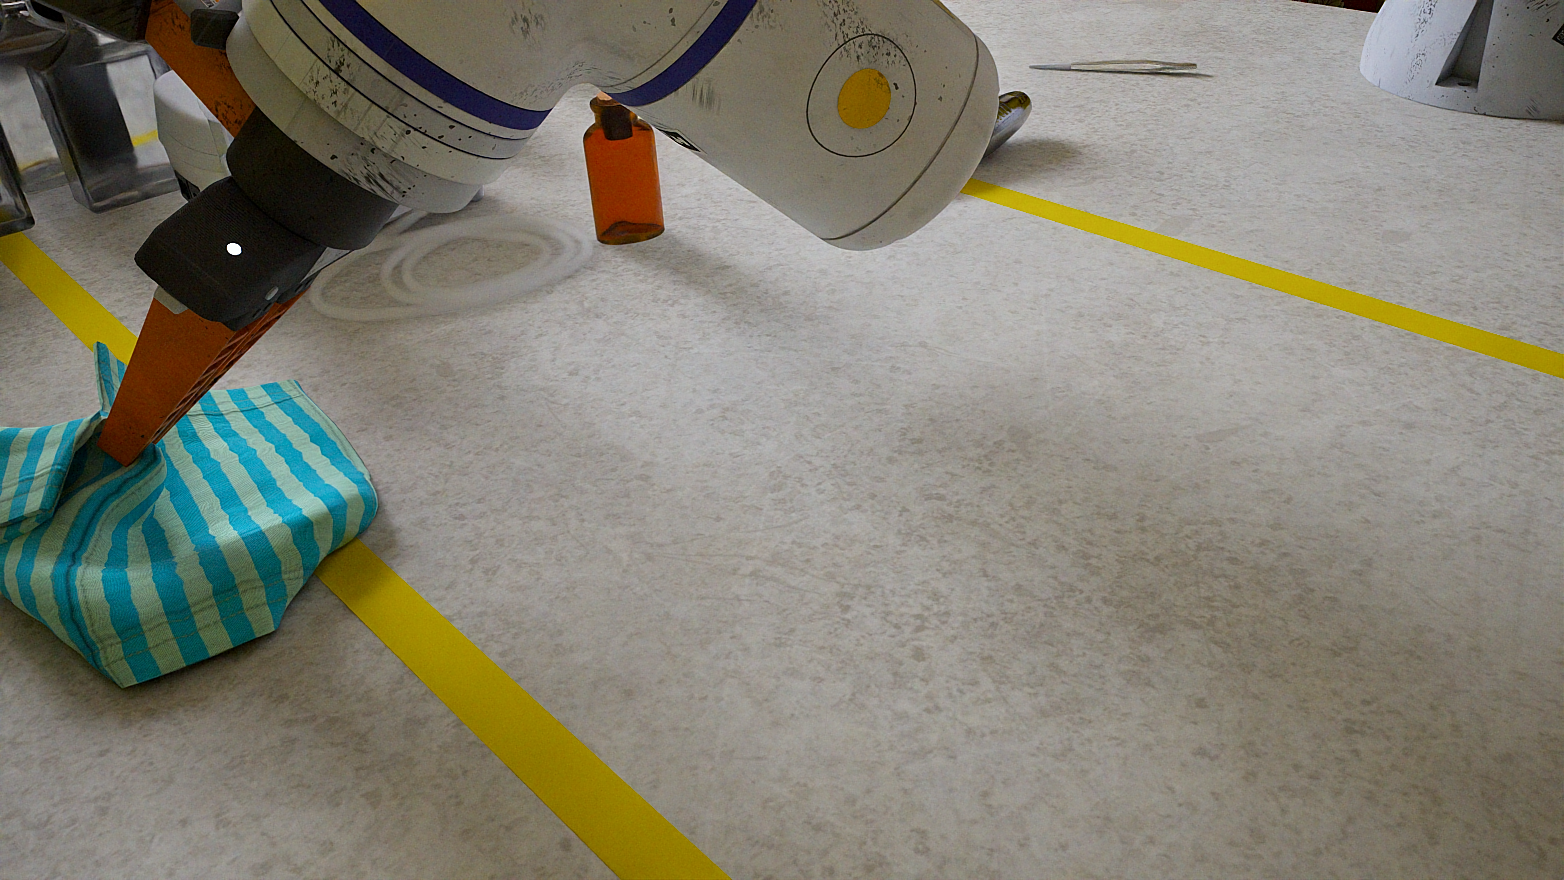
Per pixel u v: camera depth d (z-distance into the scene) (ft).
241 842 1.231
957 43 1.500
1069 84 3.106
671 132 1.459
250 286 1.345
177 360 1.500
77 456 1.649
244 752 1.334
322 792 1.281
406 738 1.339
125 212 2.701
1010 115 2.694
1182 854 1.162
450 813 1.249
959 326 2.062
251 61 1.295
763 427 1.829
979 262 2.265
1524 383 1.822
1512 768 1.227
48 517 1.524
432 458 1.805
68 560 1.494
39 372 2.094
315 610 1.528
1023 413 1.824
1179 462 1.698
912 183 1.510
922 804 1.227
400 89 1.264
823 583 1.521
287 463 1.767
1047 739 1.290
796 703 1.352
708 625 1.467
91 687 1.432
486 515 1.678
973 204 2.493
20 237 2.609
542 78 1.324
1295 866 1.144
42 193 2.829
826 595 1.502
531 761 1.301
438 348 2.092
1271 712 1.305
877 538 1.591
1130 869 1.151
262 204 1.392
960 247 2.324
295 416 1.894
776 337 2.063
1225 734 1.283
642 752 1.304
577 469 1.761
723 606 1.495
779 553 1.575
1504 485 1.616
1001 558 1.544
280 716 1.377
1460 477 1.636
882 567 1.541
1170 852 1.164
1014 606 1.467
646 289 2.242
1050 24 3.577
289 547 1.530
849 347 2.021
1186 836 1.179
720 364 1.995
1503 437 1.708
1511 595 1.438
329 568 1.597
